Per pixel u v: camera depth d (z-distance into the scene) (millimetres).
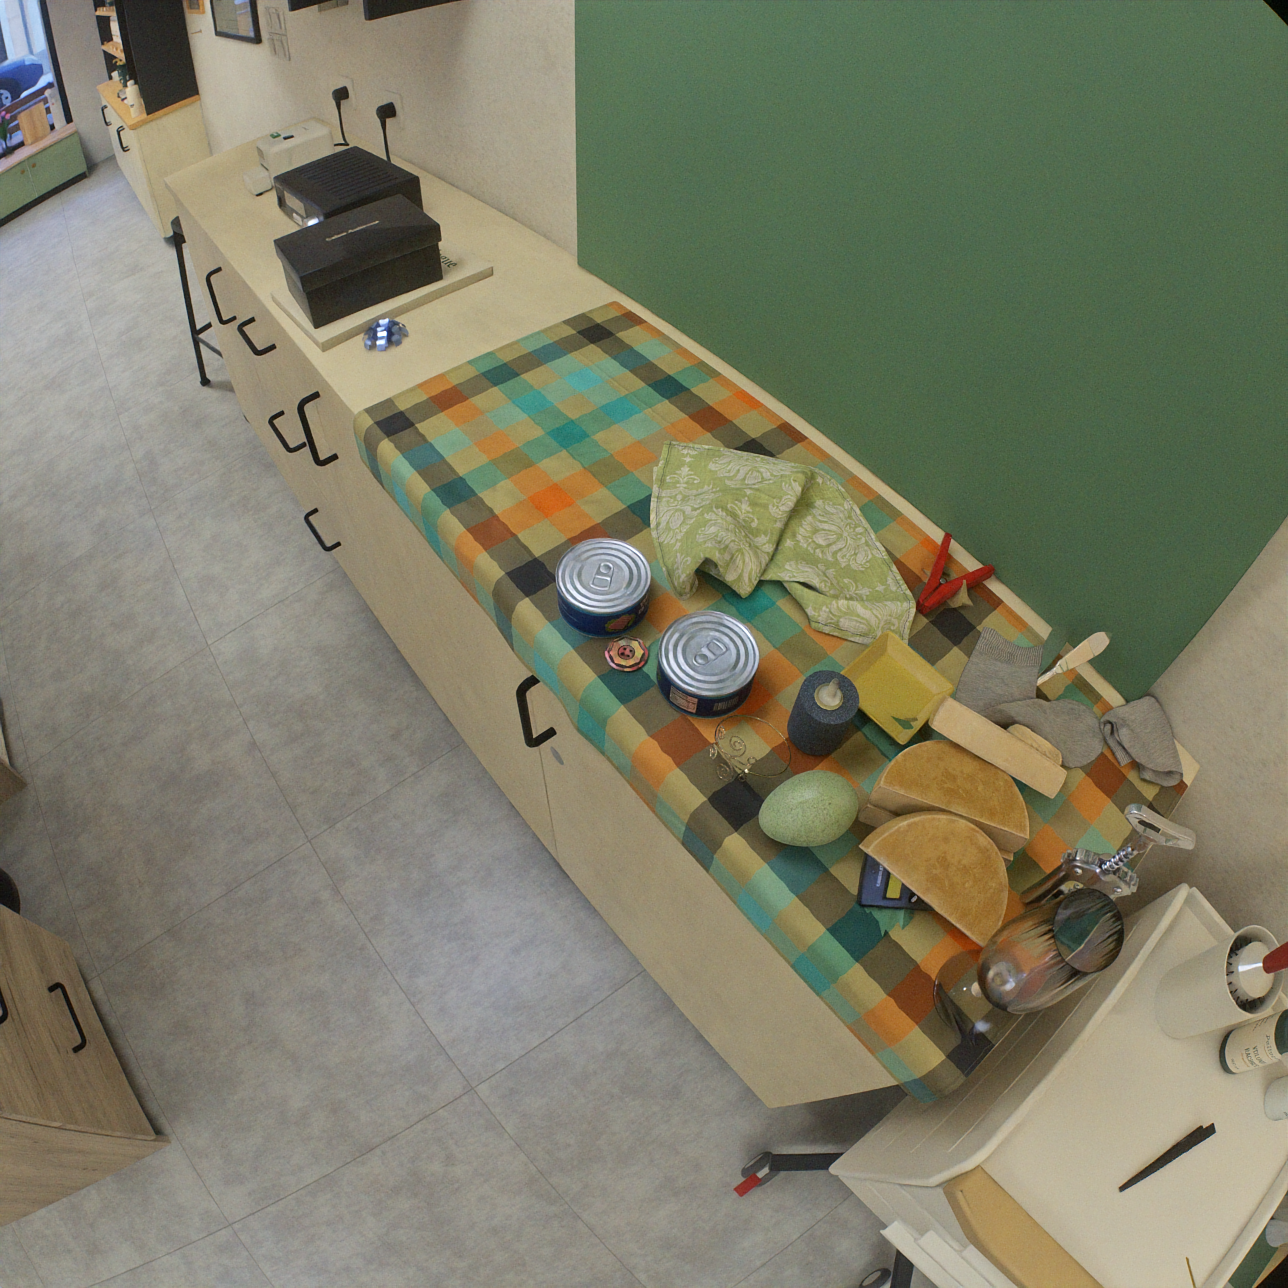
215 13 1847
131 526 2031
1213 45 300
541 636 748
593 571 740
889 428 816
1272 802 599
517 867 1533
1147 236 453
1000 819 586
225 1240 1045
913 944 585
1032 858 623
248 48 1794
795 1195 1168
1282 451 444
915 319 703
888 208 648
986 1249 460
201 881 1475
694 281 937
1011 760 614
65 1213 996
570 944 1448
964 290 636
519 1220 1138
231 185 1406
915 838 567
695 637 701
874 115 590
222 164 1501
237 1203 1097
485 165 1192
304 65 1541
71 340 2658
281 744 1665
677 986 1202
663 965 1195
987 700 695
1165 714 692
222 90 2235
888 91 560
